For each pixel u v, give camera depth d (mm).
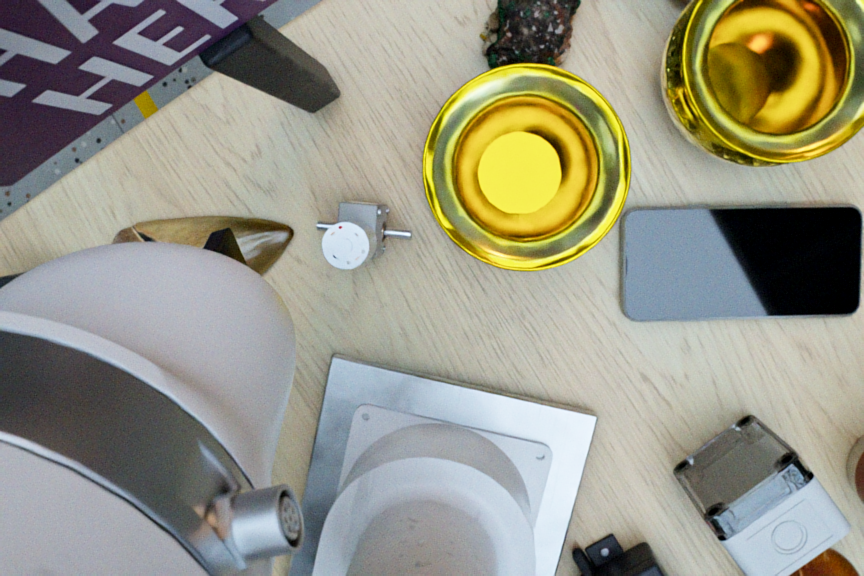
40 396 98
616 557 542
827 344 520
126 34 263
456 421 531
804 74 482
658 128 509
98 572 85
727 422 531
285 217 531
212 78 522
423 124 518
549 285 526
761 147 410
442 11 507
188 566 97
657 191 514
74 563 83
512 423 529
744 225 504
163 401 110
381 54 513
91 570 84
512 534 461
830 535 441
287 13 1440
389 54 513
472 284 529
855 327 517
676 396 531
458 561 388
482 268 527
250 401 131
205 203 533
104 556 87
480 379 537
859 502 532
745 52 497
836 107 412
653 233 507
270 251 527
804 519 440
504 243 430
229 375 130
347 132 521
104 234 540
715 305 511
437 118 416
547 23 471
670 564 546
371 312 536
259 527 107
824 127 410
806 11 457
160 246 154
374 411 529
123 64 285
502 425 530
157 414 107
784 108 492
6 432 91
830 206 499
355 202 492
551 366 533
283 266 536
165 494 100
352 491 464
